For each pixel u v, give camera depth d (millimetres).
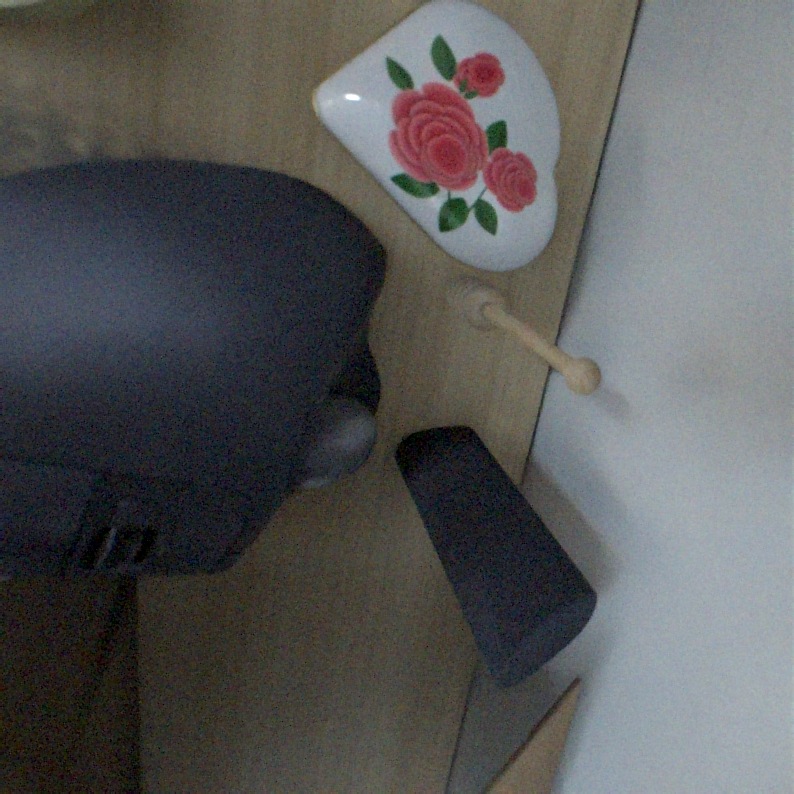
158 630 126
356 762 207
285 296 97
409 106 104
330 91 96
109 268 78
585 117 187
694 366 158
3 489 75
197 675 138
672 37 179
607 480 189
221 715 148
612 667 179
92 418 78
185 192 90
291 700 168
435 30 106
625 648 174
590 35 175
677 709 153
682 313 164
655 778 158
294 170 115
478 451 173
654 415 171
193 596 130
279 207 102
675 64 176
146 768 135
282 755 173
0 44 77
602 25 178
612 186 201
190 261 86
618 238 195
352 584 172
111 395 79
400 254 144
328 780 197
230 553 110
